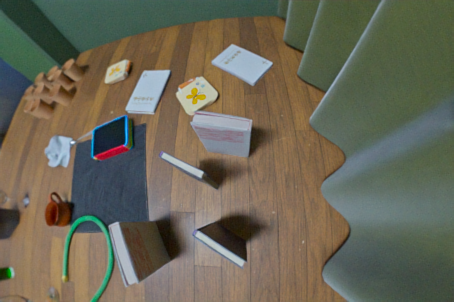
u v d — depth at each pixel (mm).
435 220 152
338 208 405
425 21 123
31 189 581
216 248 278
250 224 465
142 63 741
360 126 360
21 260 464
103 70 773
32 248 482
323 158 506
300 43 607
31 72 768
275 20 763
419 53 158
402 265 188
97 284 429
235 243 349
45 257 467
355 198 305
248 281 412
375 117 307
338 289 286
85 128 649
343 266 315
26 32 502
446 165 111
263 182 502
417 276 150
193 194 510
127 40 844
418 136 161
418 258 170
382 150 255
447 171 112
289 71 632
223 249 276
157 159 560
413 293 135
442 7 96
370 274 232
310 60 491
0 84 713
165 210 501
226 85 634
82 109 694
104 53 834
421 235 181
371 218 300
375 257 258
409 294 139
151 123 612
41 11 546
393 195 205
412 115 223
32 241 493
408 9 130
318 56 457
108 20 727
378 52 209
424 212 165
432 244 158
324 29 374
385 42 189
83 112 686
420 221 179
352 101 325
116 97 684
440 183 124
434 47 136
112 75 703
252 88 618
